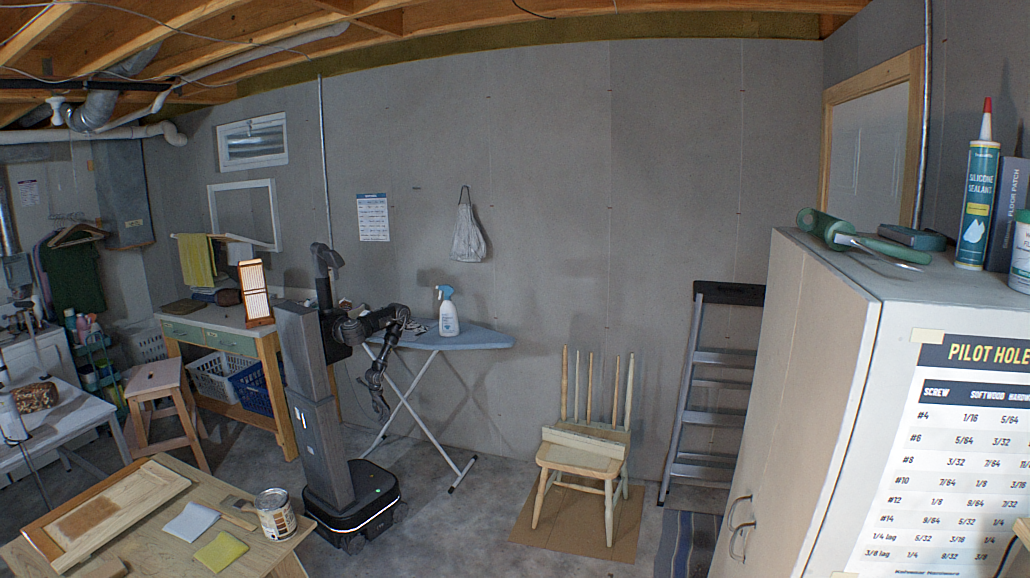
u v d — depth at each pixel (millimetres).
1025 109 558
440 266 2626
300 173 2799
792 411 758
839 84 1493
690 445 2402
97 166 3119
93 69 1566
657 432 2448
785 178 1902
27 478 2254
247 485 2486
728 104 1904
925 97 881
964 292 480
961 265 613
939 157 865
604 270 2316
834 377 569
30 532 1039
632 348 2373
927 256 627
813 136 1807
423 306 2737
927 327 450
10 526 1836
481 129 2331
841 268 621
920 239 759
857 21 1284
